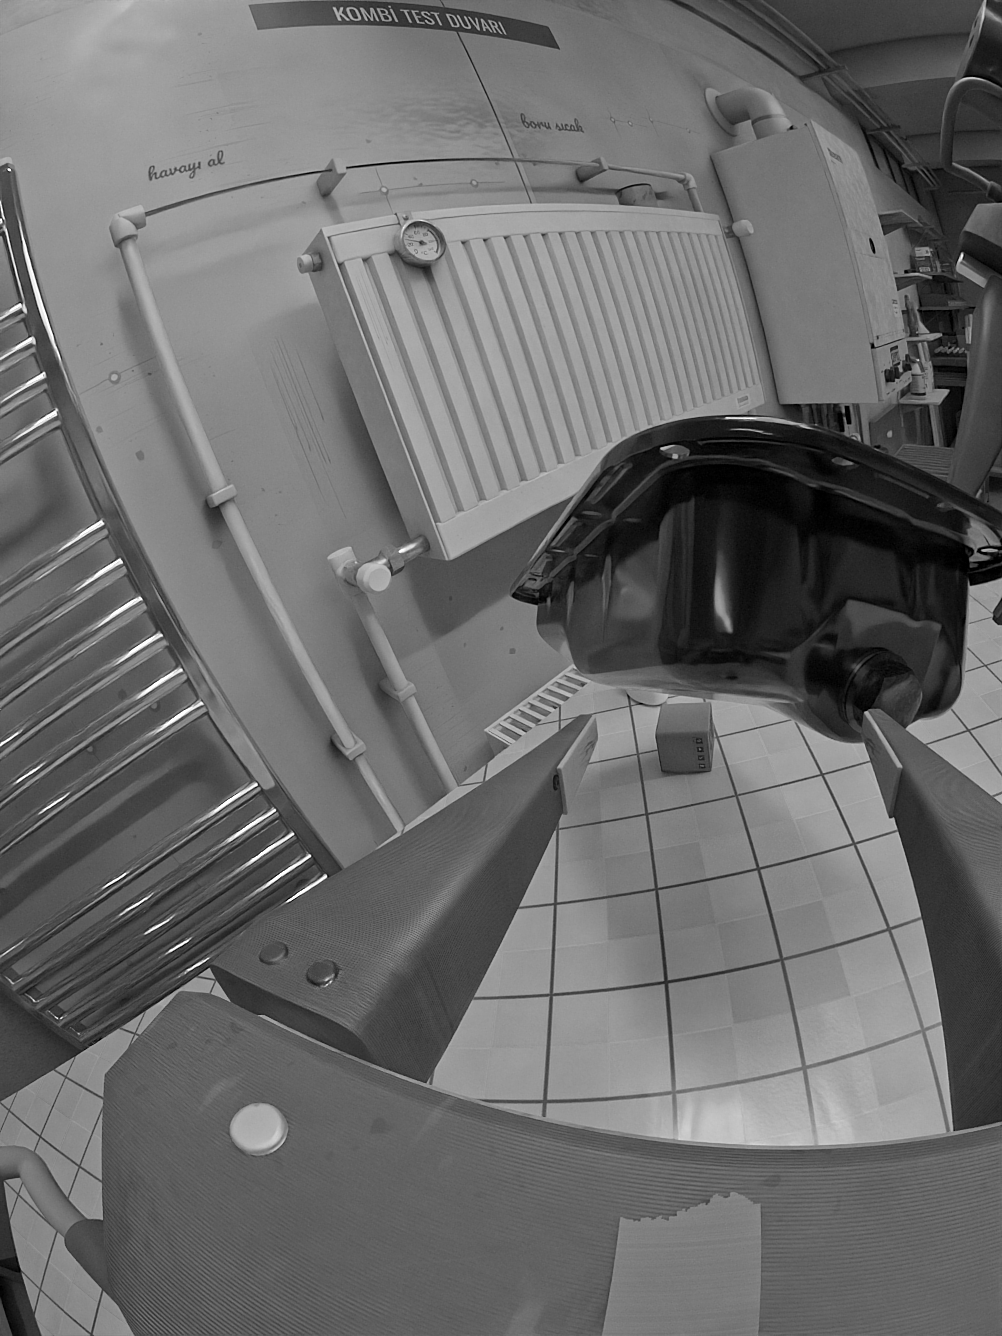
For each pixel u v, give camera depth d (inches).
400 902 2.99
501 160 22.71
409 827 21.70
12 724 18.03
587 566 9.67
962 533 5.50
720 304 31.32
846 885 12.97
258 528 23.46
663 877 15.88
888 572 5.48
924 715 5.95
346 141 19.47
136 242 15.97
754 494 5.32
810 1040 9.74
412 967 2.54
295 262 20.66
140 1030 14.96
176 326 18.55
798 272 37.06
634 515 7.16
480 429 23.48
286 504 23.97
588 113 26.73
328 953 2.57
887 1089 7.67
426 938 2.72
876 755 4.13
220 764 24.73
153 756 22.57
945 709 5.83
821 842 14.59
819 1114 8.01
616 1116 9.92
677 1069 10.51
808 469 5.21
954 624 5.60
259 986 2.34
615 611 7.71
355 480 25.69
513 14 20.41
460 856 3.44
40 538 17.48
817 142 26.54
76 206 13.44
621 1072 10.94
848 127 56.71
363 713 28.96
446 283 20.27
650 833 17.59
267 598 22.46
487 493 24.20
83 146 12.08
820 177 28.92
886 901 11.92
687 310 29.40
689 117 32.29
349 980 2.37
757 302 42.32
